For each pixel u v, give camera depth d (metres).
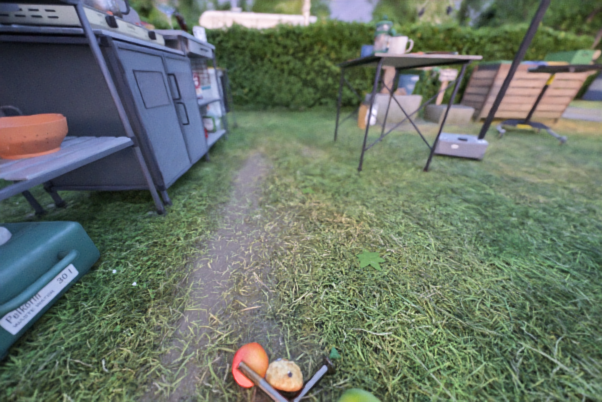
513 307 0.590
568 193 1.180
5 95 0.748
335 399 0.412
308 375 0.440
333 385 0.426
